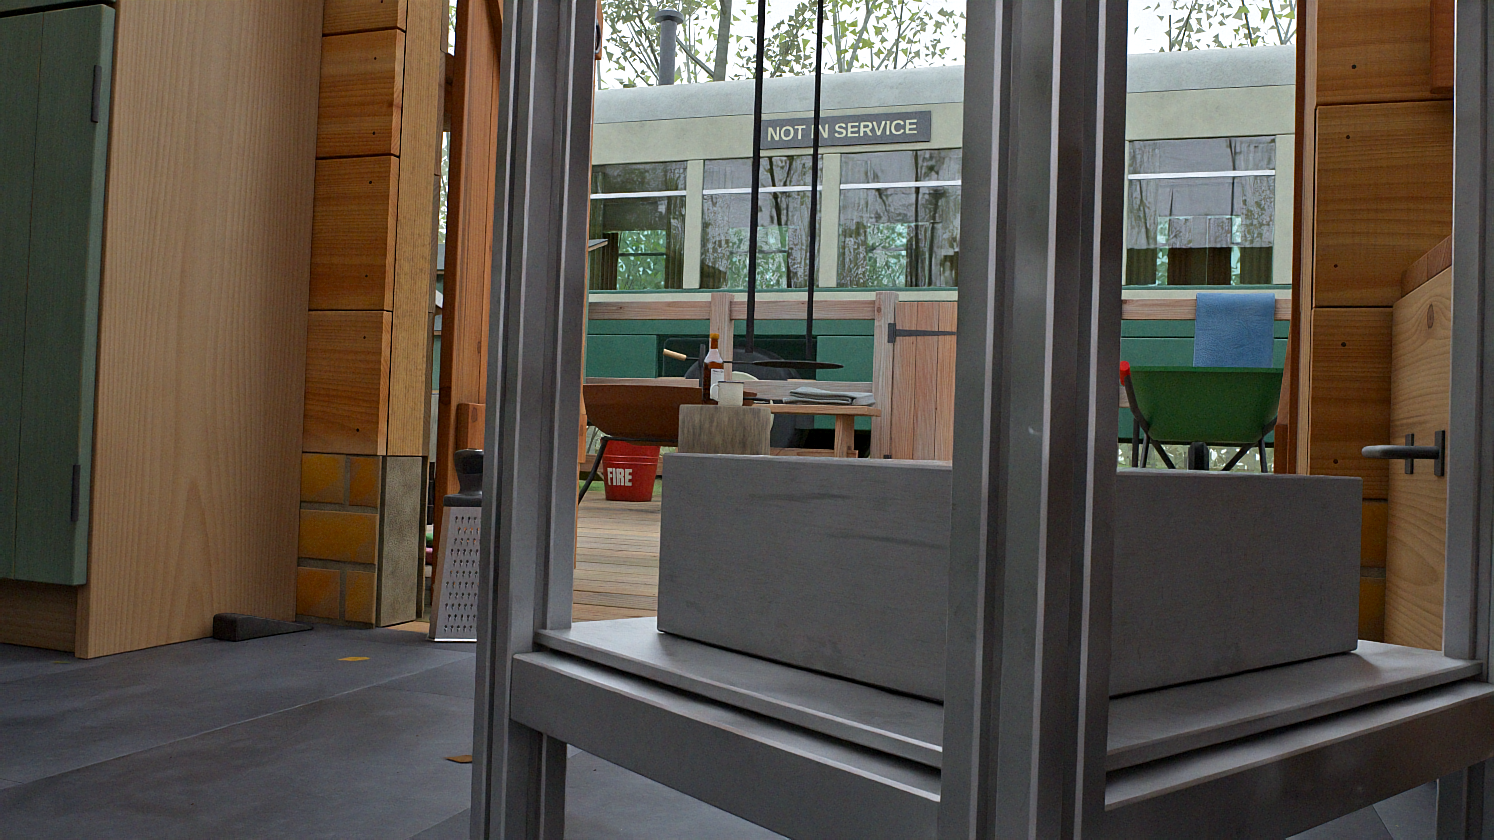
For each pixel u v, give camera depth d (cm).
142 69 130.2
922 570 50.9
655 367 828.1
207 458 141.3
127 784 82.9
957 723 39.5
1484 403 66.4
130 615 131.0
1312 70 122.3
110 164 126.8
